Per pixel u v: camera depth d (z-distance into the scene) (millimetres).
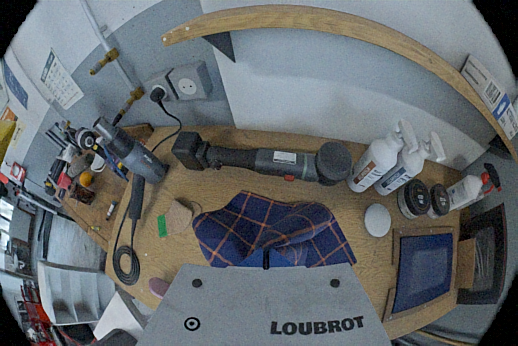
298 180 380
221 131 478
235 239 288
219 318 55
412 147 152
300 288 72
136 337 213
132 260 314
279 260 124
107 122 227
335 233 311
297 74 274
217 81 353
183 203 382
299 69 263
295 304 62
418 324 138
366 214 302
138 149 314
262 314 58
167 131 517
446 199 232
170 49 265
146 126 534
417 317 152
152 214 381
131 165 312
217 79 347
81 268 787
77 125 602
